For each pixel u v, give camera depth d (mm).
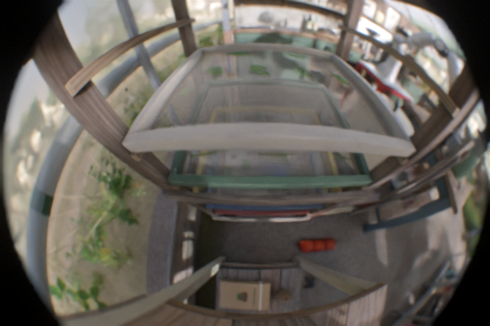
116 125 151
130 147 173
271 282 630
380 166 247
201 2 36912
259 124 159
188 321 127
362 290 178
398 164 186
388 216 678
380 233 801
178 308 161
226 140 160
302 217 802
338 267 743
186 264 687
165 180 303
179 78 287
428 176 252
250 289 584
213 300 689
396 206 699
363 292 158
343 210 872
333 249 776
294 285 605
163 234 945
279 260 837
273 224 975
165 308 146
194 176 307
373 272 635
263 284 596
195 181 301
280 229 952
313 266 515
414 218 372
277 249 880
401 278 473
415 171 691
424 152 119
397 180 744
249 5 1023
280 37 1090
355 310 127
